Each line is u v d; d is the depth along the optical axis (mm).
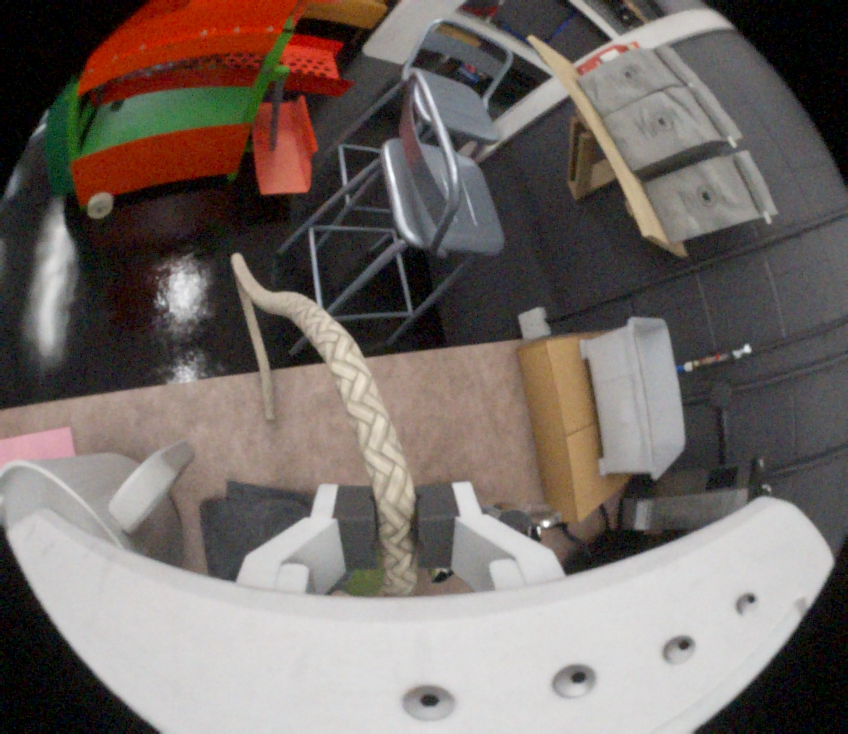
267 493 335
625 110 531
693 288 721
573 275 1027
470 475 488
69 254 772
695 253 696
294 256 1352
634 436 652
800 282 438
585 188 883
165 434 293
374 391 93
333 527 76
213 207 1181
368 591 343
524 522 356
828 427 369
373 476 85
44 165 560
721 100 458
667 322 800
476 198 858
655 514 603
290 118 1365
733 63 325
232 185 1237
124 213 941
